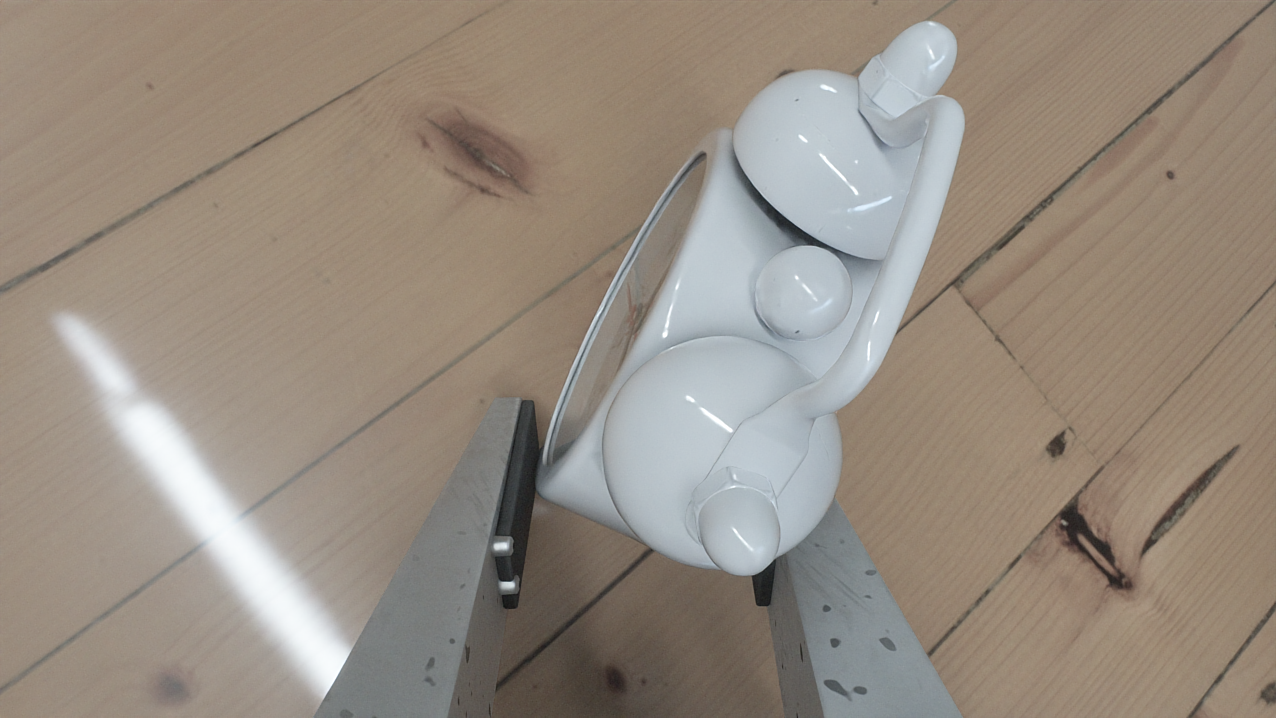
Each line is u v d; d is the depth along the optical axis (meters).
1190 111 0.195
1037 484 0.166
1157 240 0.185
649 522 0.081
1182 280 0.185
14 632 0.122
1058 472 0.168
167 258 0.136
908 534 0.158
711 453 0.076
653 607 0.144
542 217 0.153
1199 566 0.172
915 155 0.087
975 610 0.158
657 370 0.081
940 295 0.169
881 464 0.159
